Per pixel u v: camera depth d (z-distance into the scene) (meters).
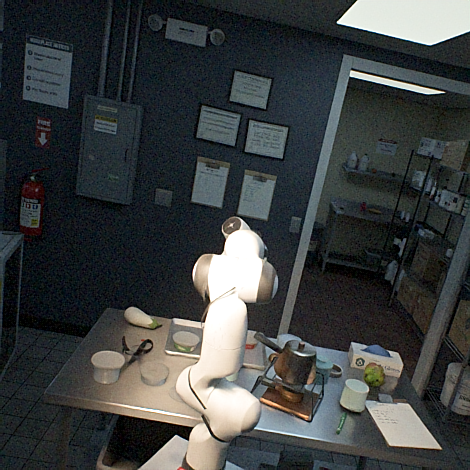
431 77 3.220
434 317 3.865
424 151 5.900
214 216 3.492
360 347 2.362
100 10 3.086
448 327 3.777
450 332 3.694
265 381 1.938
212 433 1.251
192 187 3.428
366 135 6.739
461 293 3.694
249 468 2.424
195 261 3.591
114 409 1.676
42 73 3.190
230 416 1.217
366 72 3.258
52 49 3.148
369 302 5.967
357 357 2.286
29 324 3.723
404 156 6.831
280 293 3.675
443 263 5.290
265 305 3.703
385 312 5.748
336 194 6.978
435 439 1.871
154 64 3.185
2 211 3.460
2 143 3.320
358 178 6.914
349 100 6.598
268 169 3.397
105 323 2.197
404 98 6.527
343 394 1.932
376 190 6.969
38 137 3.310
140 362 1.930
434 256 5.261
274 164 3.388
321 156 3.364
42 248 3.546
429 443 1.834
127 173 3.297
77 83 3.214
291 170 3.402
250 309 3.711
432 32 2.388
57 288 3.640
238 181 3.420
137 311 2.215
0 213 3.464
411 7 2.030
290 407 1.841
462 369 3.346
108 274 3.612
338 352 2.421
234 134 3.316
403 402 2.085
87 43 3.142
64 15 3.092
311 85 3.236
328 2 2.303
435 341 3.799
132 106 3.171
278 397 1.888
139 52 3.162
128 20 3.066
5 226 3.494
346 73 3.205
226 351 1.172
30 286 3.633
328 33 3.086
